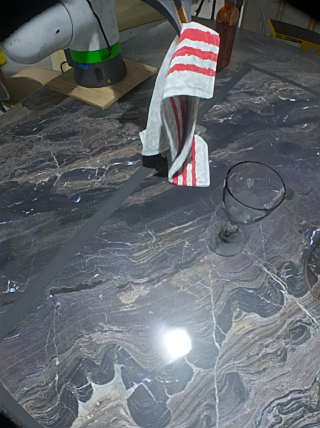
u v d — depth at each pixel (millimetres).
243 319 320
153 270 351
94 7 394
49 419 249
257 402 269
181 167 448
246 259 364
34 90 1273
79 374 279
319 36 1604
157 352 297
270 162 468
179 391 275
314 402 265
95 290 334
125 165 452
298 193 432
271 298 335
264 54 731
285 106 573
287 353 298
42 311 315
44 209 398
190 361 293
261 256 367
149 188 426
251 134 509
